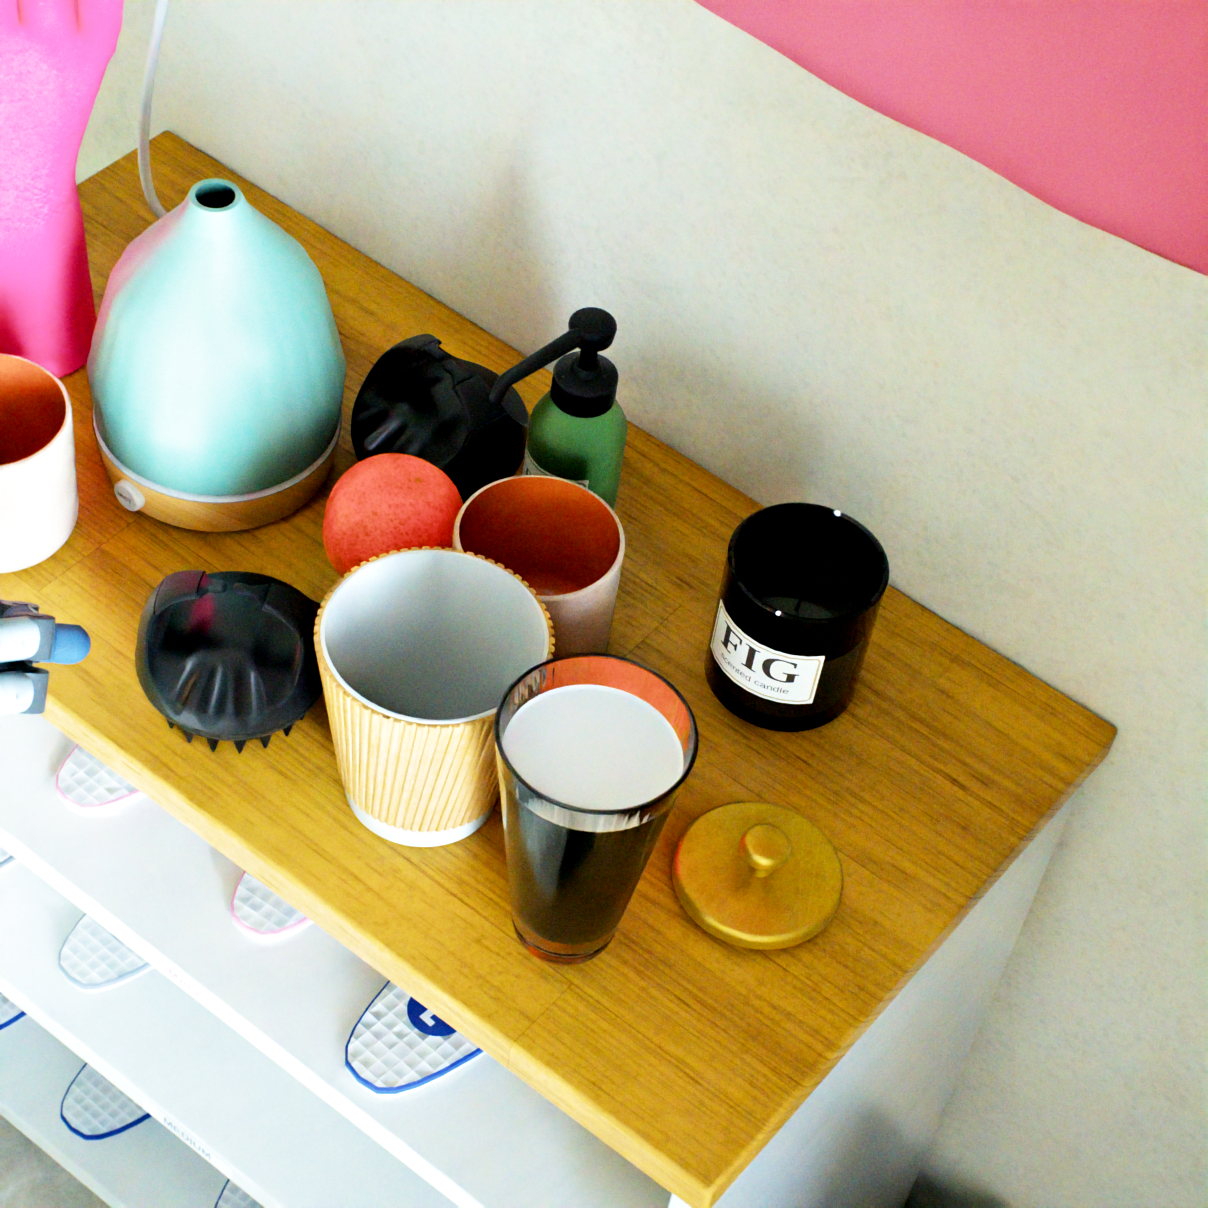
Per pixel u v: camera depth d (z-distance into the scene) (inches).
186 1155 64.07
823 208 46.36
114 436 48.74
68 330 51.69
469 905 44.98
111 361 47.76
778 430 50.66
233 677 45.39
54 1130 64.13
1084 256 43.13
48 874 53.64
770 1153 44.96
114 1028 58.64
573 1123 50.78
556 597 45.75
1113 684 48.75
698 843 45.70
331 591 43.70
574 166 49.99
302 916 52.87
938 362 46.76
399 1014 51.58
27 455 50.31
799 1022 44.12
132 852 53.88
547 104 49.45
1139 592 46.89
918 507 49.36
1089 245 42.92
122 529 49.87
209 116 56.73
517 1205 49.48
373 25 51.38
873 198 45.43
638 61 47.19
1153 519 45.61
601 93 48.31
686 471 52.54
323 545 50.15
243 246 46.46
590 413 47.95
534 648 44.19
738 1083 43.20
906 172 44.58
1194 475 44.39
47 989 59.13
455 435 49.91
